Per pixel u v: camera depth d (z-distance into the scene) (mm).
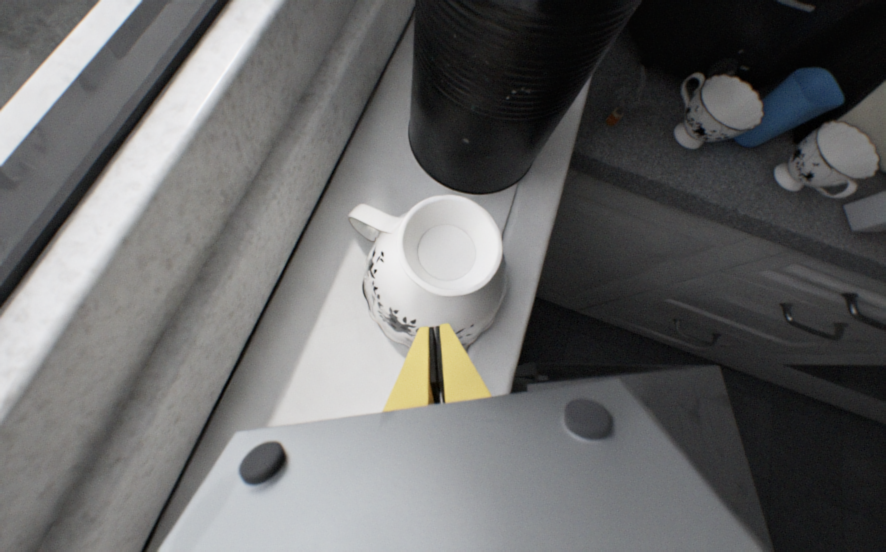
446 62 149
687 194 497
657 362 1360
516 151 192
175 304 146
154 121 123
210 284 153
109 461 131
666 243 652
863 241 500
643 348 1370
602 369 788
